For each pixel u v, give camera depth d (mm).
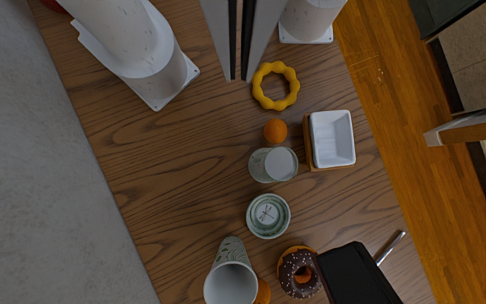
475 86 1097
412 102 1236
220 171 320
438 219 1252
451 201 1267
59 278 191
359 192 353
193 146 315
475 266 1286
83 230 239
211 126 319
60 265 197
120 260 278
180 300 310
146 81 245
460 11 1025
